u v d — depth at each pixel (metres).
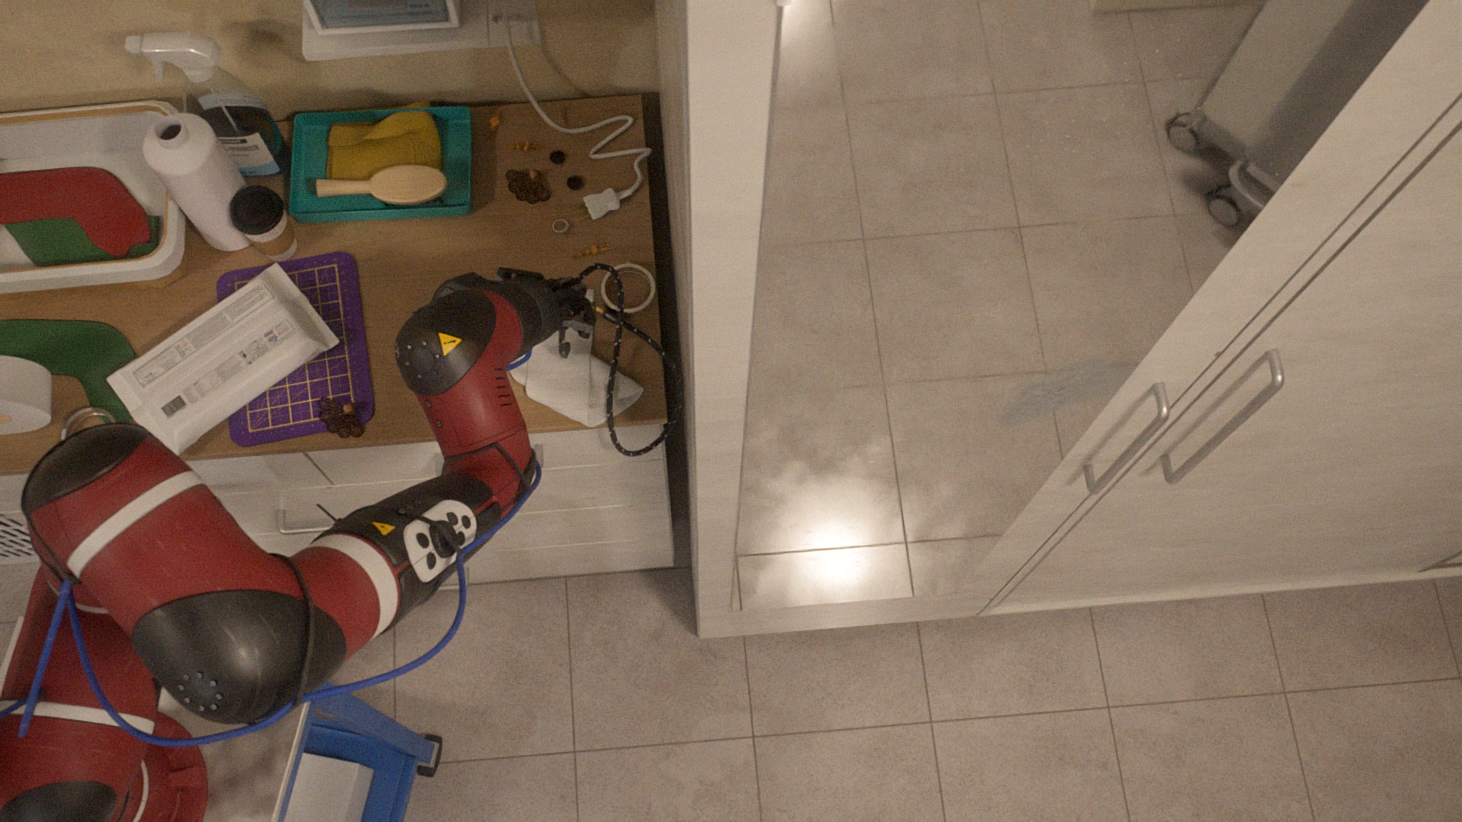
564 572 2.390
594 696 2.409
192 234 1.747
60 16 1.593
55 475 0.907
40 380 1.592
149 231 1.733
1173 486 1.715
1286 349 1.286
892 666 2.421
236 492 1.824
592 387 1.661
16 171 1.778
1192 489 1.736
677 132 1.016
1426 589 2.457
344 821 2.035
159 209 1.756
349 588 1.000
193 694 0.902
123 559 0.899
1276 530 1.990
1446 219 1.047
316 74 1.740
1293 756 2.359
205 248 1.740
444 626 2.456
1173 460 1.605
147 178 1.772
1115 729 2.378
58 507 0.907
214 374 1.632
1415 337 1.283
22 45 1.638
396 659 2.436
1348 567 2.290
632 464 1.847
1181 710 2.388
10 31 1.612
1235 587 2.382
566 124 1.797
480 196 1.761
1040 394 1.305
